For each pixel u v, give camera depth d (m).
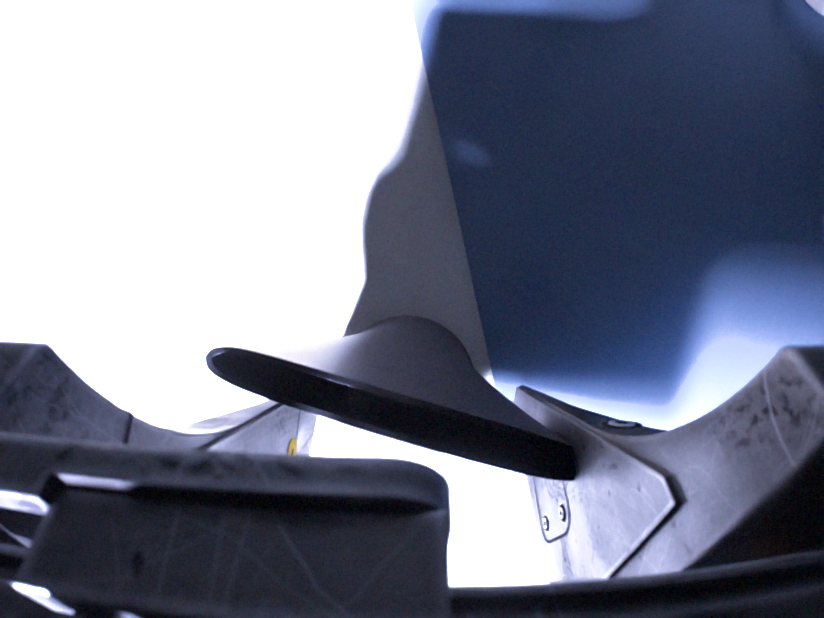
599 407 0.160
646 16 0.178
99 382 0.174
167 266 0.176
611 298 0.171
